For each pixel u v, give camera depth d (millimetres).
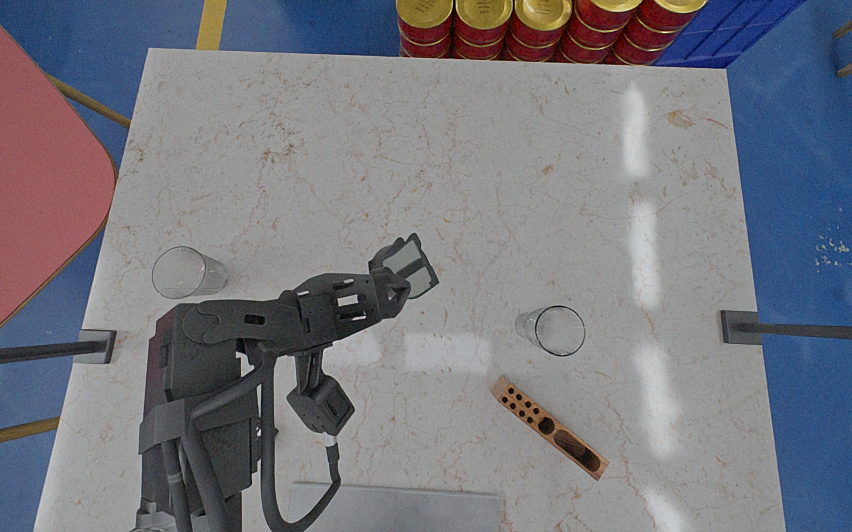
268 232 580
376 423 521
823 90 1478
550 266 564
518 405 469
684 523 491
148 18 1583
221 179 600
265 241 577
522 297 555
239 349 241
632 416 519
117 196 595
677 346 538
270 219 585
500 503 499
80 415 527
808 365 1263
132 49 1551
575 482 503
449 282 561
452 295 557
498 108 621
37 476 1217
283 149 609
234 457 162
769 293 1315
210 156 608
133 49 1551
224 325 193
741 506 495
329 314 276
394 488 501
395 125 616
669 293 554
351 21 1569
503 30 888
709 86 625
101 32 1570
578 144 606
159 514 154
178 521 135
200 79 638
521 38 898
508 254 569
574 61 960
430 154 605
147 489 162
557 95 625
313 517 205
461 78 633
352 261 569
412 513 488
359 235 578
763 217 1373
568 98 623
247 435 170
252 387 165
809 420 1228
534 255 568
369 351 541
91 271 1357
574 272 562
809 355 1270
